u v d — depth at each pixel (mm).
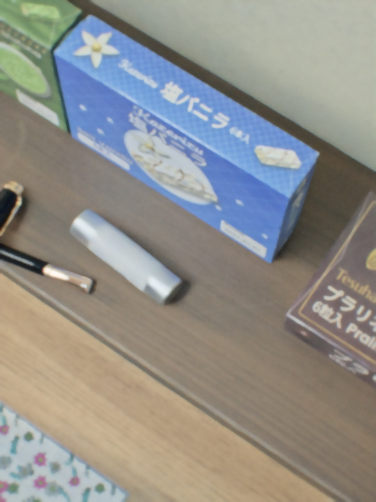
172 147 606
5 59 656
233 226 654
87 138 685
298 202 612
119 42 600
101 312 655
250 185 581
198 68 725
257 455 1127
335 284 628
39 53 611
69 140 702
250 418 631
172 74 592
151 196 687
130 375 1159
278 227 608
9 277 676
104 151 686
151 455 1125
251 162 570
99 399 1148
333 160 699
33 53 617
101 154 695
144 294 660
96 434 1133
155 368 642
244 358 645
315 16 589
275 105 711
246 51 673
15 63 651
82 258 669
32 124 706
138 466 1120
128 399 1149
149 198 686
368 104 634
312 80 652
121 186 689
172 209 683
